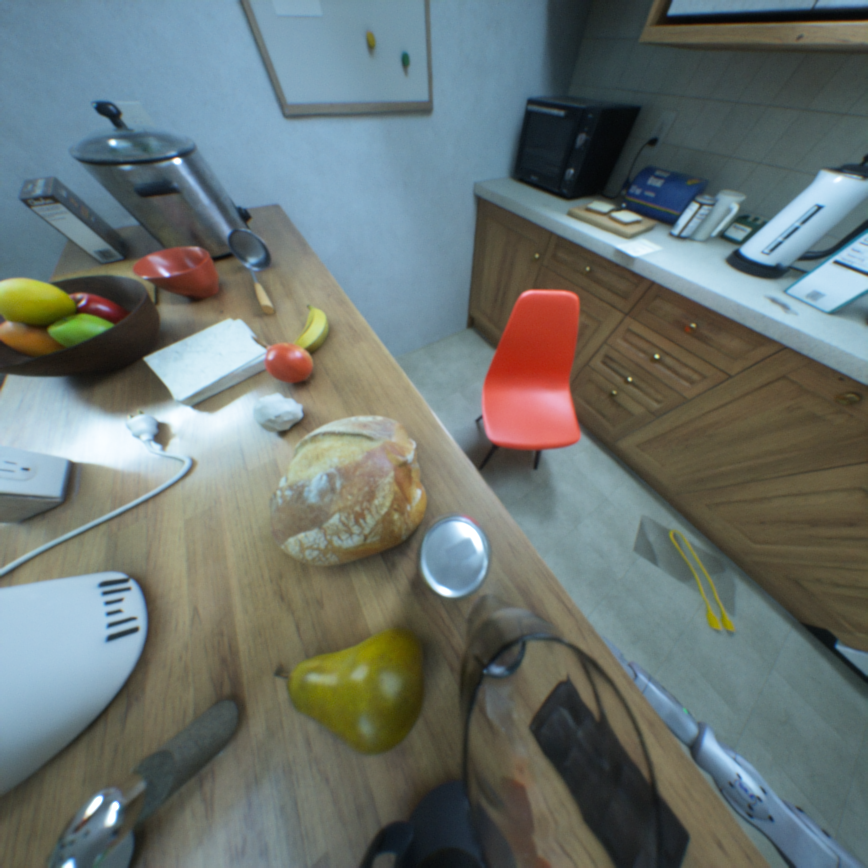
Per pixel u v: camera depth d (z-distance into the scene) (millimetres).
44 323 336
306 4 587
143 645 213
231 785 175
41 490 260
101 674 182
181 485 291
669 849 162
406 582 245
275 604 232
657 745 191
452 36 761
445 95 854
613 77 933
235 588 238
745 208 829
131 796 129
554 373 995
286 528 201
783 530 810
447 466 315
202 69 581
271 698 198
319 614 229
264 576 244
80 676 172
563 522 1153
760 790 248
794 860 220
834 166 672
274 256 613
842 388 568
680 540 1125
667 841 163
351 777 178
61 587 192
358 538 203
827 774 762
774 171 751
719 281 673
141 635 208
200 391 349
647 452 1110
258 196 785
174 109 598
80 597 193
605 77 951
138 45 523
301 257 614
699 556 1091
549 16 852
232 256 606
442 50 772
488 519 280
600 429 1346
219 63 587
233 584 239
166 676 203
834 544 722
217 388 363
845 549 705
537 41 884
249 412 351
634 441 1133
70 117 539
